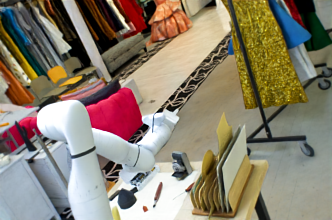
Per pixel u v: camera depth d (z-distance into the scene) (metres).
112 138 0.965
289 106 3.841
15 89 7.456
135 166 1.031
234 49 3.148
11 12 7.633
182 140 4.064
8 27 7.617
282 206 2.583
